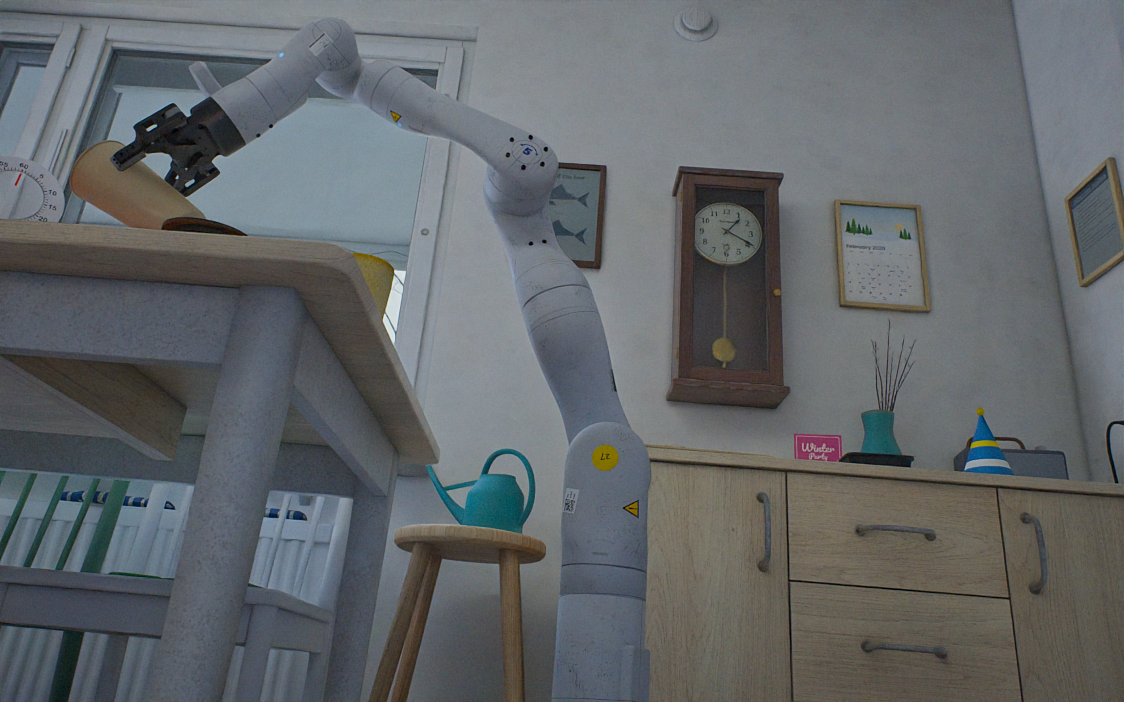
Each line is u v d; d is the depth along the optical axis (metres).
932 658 1.492
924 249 2.262
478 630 1.908
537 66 2.514
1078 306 2.145
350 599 1.346
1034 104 2.432
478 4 2.605
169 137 1.083
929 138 2.418
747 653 1.495
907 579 1.544
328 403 1.015
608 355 1.030
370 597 1.347
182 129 1.073
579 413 1.014
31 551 1.624
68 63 2.579
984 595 1.533
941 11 2.596
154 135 1.042
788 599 1.531
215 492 0.782
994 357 2.162
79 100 2.522
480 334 2.185
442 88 2.540
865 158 2.392
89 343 0.846
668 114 2.449
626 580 0.874
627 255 2.273
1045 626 1.513
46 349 0.843
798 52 2.535
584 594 0.868
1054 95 2.332
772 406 2.087
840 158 2.392
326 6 2.601
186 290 0.868
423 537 1.618
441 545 1.663
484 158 1.091
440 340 2.178
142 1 2.608
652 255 2.273
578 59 2.524
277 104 1.121
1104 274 2.050
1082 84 2.203
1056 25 2.349
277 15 2.597
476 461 2.057
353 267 0.833
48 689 1.773
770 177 2.218
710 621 1.515
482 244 2.285
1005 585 1.540
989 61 2.523
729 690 1.472
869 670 1.484
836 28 2.570
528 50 2.537
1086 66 2.192
